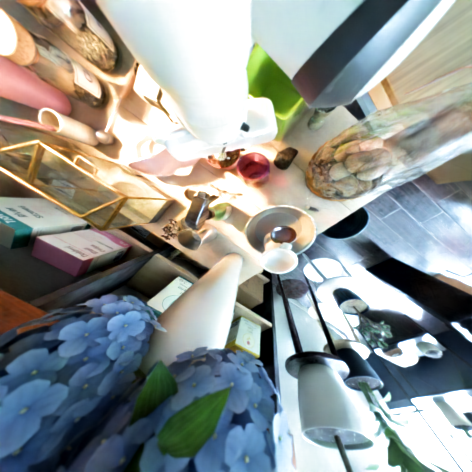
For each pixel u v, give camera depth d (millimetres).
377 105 328
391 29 78
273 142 371
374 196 392
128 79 342
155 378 87
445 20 245
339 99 119
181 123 177
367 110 768
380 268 1172
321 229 443
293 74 118
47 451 75
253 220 401
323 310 1251
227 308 243
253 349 464
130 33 76
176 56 82
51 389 81
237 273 381
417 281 931
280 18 91
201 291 252
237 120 163
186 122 159
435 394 948
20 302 226
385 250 1175
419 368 1337
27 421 73
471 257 1118
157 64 90
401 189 997
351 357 824
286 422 102
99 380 98
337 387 475
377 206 1056
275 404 348
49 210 415
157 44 77
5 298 220
